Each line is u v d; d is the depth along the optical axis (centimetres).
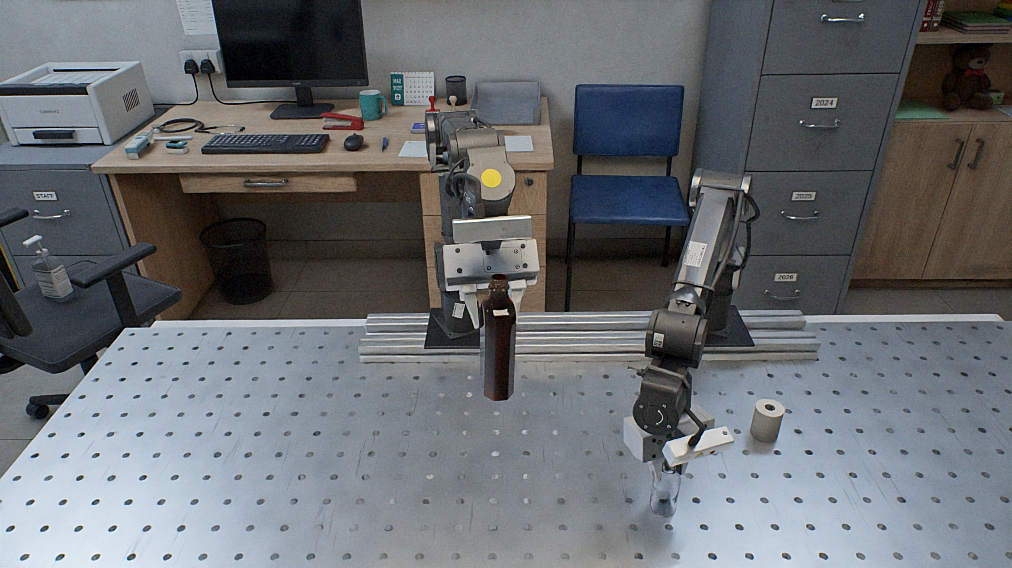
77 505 108.2
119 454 117.4
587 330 142.9
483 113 265.8
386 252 323.3
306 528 103.7
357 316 283.1
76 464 115.7
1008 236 276.9
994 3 261.5
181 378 134.6
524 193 231.7
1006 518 102.9
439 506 106.7
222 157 232.0
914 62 273.2
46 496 109.9
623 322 141.1
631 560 97.9
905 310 279.6
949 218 273.5
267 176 232.6
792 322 140.6
